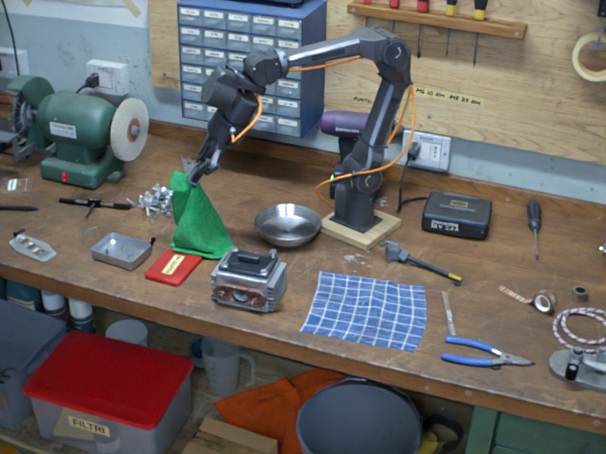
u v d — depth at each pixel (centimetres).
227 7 181.9
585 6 168.1
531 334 154.5
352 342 151.8
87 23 218.2
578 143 183.4
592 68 174.0
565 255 178.5
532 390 141.0
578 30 171.2
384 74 169.8
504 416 152.5
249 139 215.6
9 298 242.4
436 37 183.6
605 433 136.5
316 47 159.3
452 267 173.7
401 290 166.1
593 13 168.2
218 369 241.0
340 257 176.1
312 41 184.3
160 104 222.6
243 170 209.0
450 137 194.7
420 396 232.9
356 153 177.9
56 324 232.0
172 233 182.6
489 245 181.4
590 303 163.3
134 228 184.0
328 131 189.0
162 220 187.3
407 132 196.8
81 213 189.1
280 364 243.7
